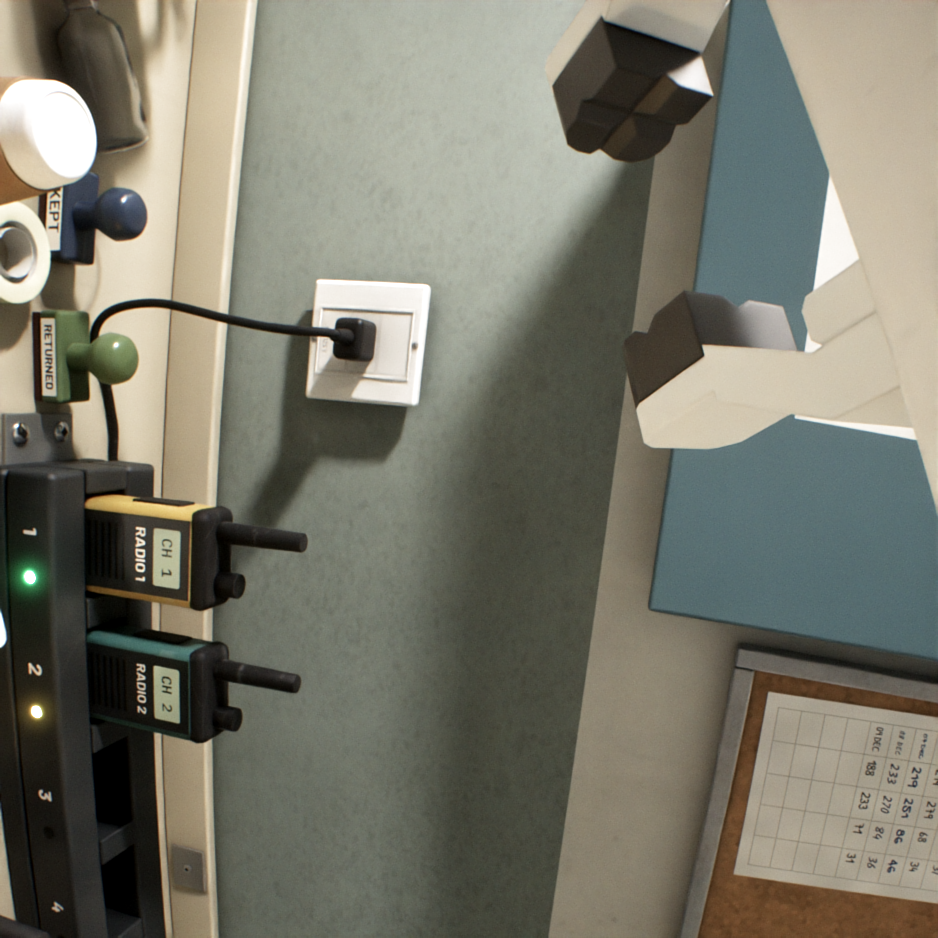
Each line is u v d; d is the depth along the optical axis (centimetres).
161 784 69.8
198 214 56.1
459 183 53.9
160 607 65.4
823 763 58.6
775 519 46.4
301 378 59.7
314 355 57.6
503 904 68.2
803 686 57.6
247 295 58.7
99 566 48.0
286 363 59.6
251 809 70.6
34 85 30.9
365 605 63.5
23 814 50.5
